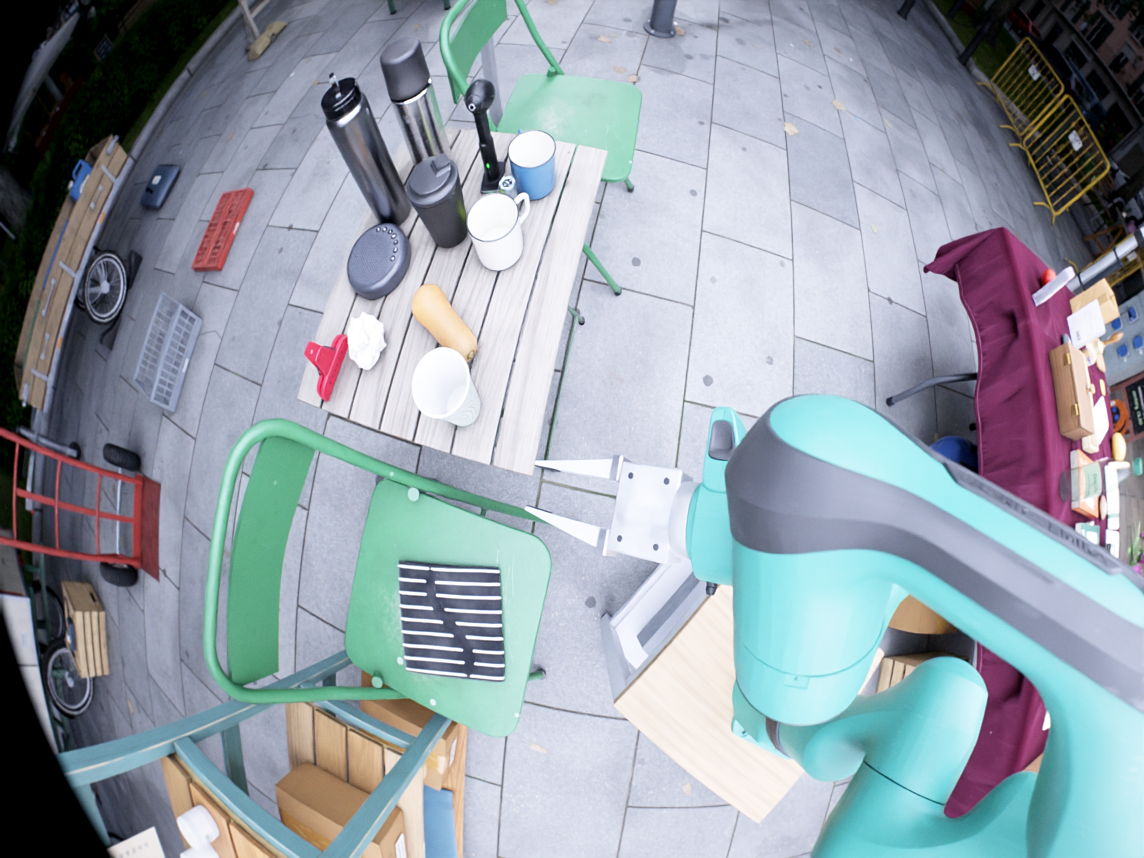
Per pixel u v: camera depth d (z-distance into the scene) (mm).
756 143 1645
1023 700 434
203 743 450
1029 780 116
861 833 190
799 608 154
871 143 1873
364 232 554
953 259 957
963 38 3454
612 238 1361
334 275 1140
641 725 494
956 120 2398
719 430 317
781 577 156
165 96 1052
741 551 179
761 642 173
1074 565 73
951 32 3319
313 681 482
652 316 1303
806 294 1446
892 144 1934
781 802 906
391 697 503
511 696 555
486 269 607
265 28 1513
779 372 1330
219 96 1266
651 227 1402
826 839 212
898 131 2009
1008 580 84
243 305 1024
